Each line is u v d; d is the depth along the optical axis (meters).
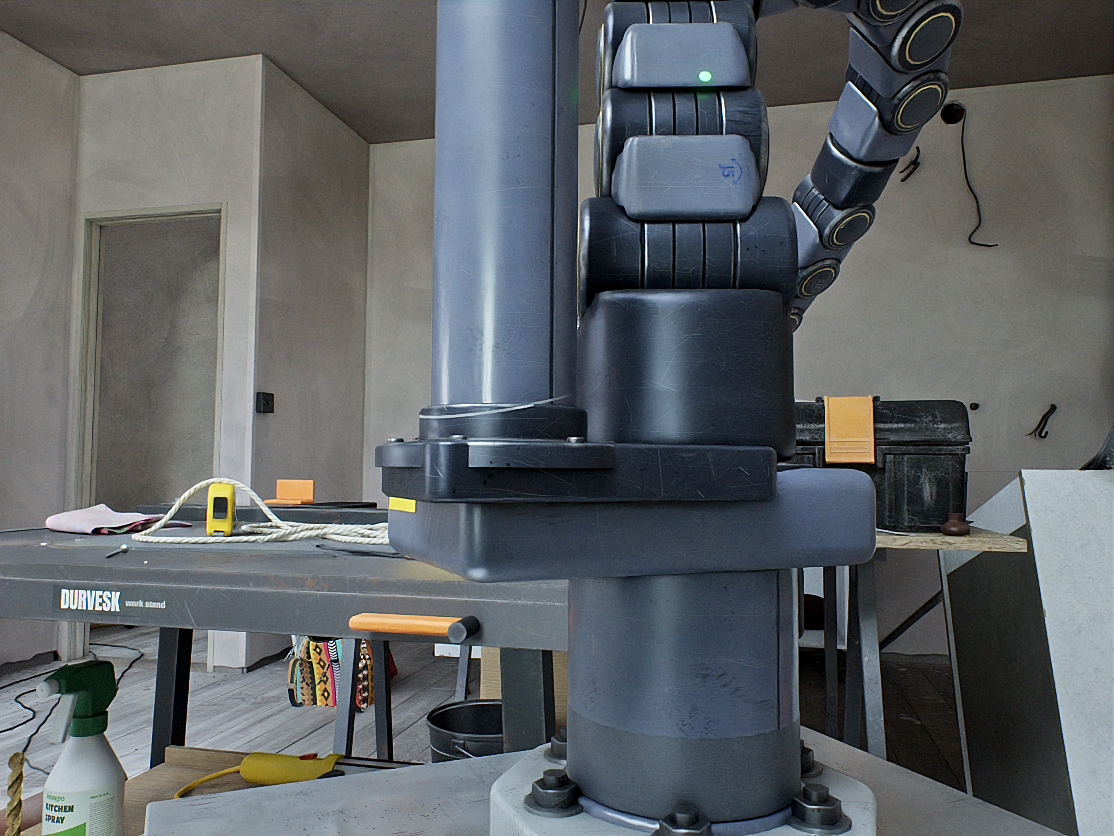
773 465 0.305
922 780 0.506
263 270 3.670
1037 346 3.810
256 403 3.608
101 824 0.839
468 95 0.286
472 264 0.281
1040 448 3.783
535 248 0.282
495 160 0.282
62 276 3.793
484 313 0.279
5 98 3.516
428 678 3.482
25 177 3.607
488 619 0.593
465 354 0.281
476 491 0.258
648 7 0.401
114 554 0.746
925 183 3.965
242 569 0.659
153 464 4.897
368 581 0.617
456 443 0.257
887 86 0.569
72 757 0.842
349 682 1.620
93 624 4.453
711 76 0.375
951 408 1.342
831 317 4.032
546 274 0.284
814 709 3.079
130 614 0.663
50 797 0.830
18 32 3.515
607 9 0.400
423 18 3.369
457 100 0.288
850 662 1.560
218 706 3.054
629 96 0.375
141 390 4.946
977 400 3.856
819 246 0.684
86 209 3.849
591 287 0.357
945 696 3.279
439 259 0.292
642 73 0.377
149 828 0.430
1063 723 1.523
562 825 0.328
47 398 3.709
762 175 0.370
